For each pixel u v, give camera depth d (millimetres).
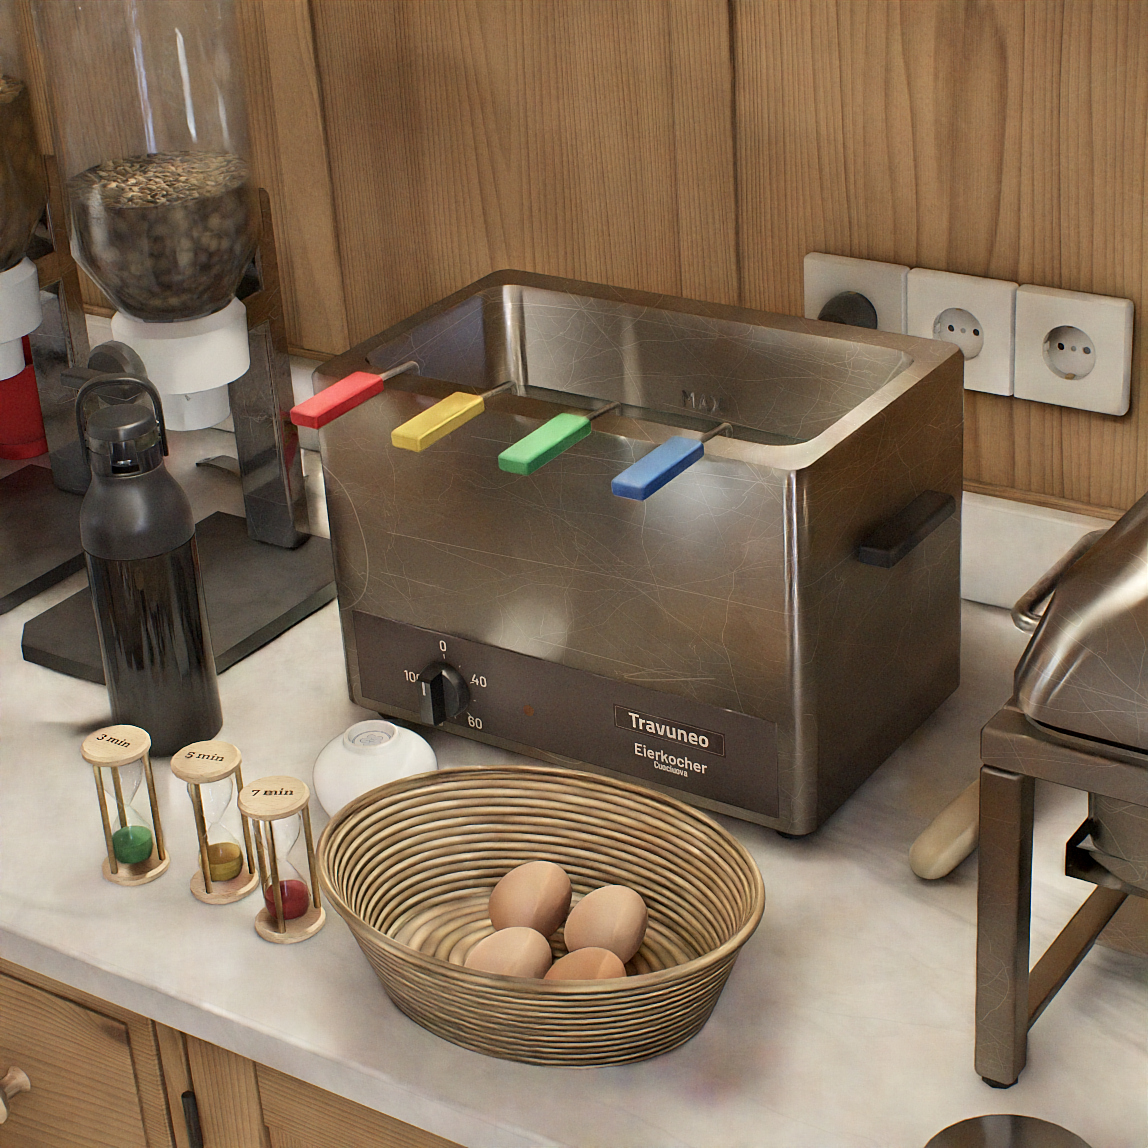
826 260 1678
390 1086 1271
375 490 1509
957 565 1530
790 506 1331
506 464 1331
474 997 1241
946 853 1393
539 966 1295
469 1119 1245
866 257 1676
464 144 1837
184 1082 1435
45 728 1632
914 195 1634
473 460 1451
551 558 1448
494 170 1831
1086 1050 1255
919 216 1638
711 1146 1205
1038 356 1613
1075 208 1570
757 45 1655
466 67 1805
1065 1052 1254
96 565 1527
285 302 2015
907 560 1461
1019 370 1626
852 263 1668
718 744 1431
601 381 1616
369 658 1575
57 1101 1521
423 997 1272
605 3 1712
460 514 1476
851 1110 1223
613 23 1715
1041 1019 1281
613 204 1780
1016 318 1611
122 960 1382
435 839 1404
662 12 1688
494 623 1498
